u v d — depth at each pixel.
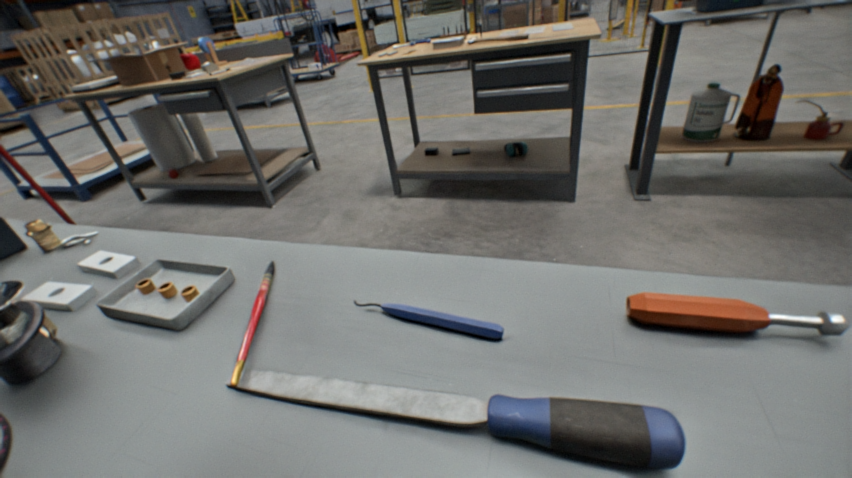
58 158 3.152
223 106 2.254
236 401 0.278
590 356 0.264
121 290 0.408
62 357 0.349
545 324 0.295
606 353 0.264
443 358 0.282
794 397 0.220
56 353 0.347
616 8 5.835
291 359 0.305
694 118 1.836
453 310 0.323
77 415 0.290
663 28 1.832
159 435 0.264
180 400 0.287
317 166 3.079
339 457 0.232
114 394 0.302
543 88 1.748
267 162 2.870
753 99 1.724
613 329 0.281
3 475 0.256
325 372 0.288
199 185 2.733
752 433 0.208
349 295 0.361
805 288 0.285
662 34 1.846
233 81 2.239
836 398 0.216
